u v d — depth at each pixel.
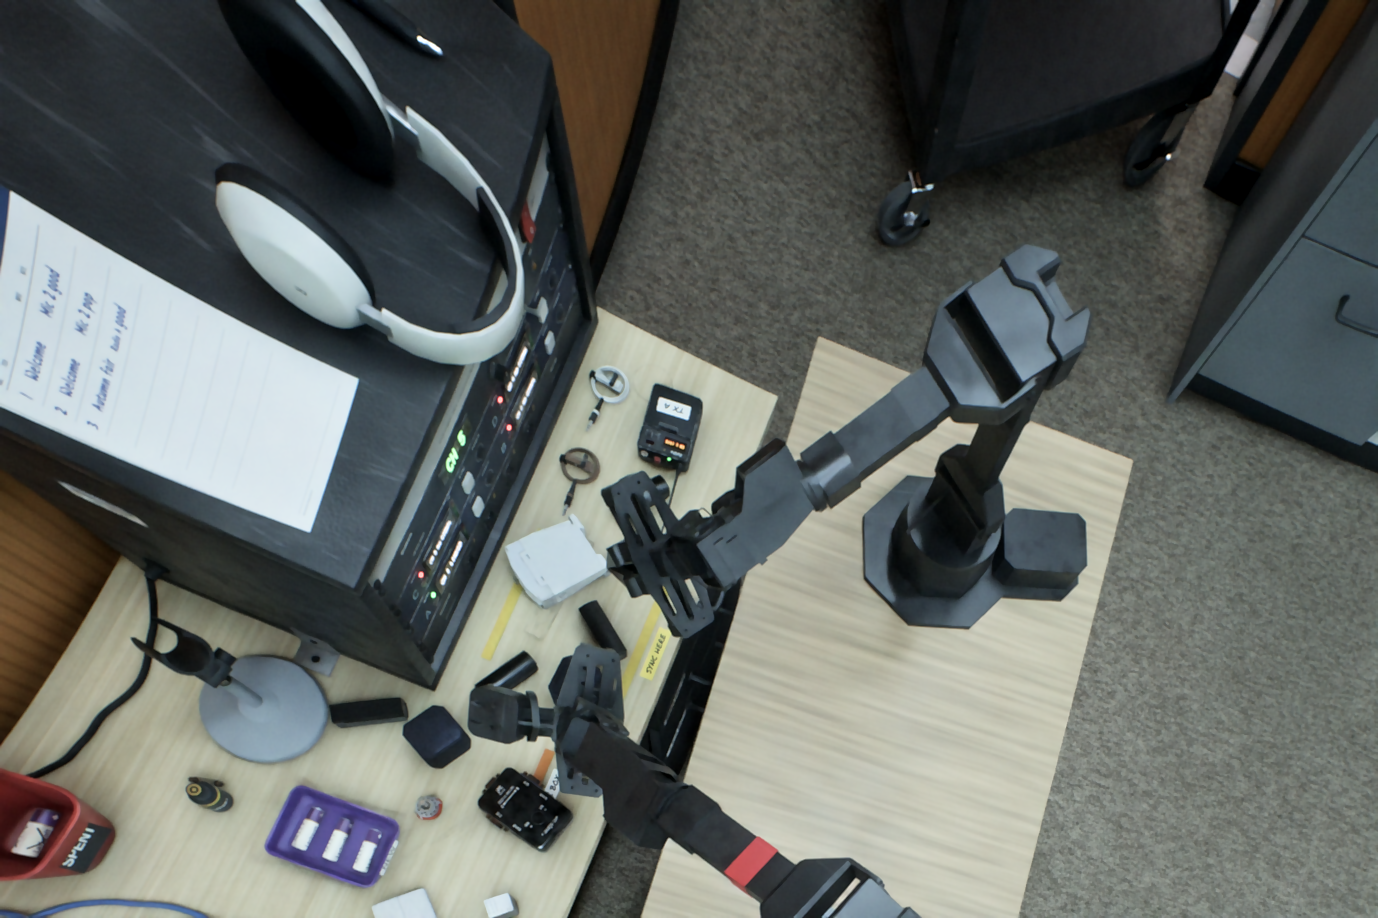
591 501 1.129
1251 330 1.997
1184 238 2.270
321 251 0.777
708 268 2.053
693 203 2.063
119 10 0.843
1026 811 1.194
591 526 1.126
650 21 1.992
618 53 1.875
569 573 1.091
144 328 0.814
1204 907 2.092
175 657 0.908
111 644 1.021
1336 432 2.158
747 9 2.124
